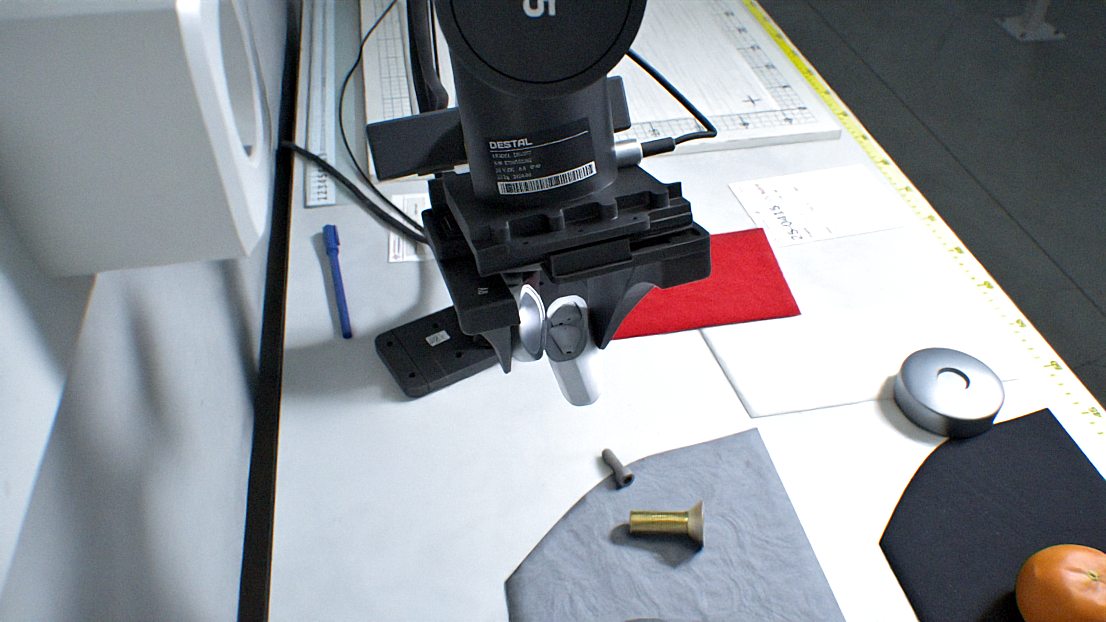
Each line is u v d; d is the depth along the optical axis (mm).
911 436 657
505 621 546
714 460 636
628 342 728
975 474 630
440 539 589
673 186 328
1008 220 2375
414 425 661
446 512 604
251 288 742
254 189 202
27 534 303
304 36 1140
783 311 752
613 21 240
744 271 792
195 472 512
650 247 321
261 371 742
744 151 945
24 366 178
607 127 331
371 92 1009
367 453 641
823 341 729
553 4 236
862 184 897
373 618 547
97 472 369
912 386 661
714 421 666
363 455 640
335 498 612
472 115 322
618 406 676
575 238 309
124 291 429
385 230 838
